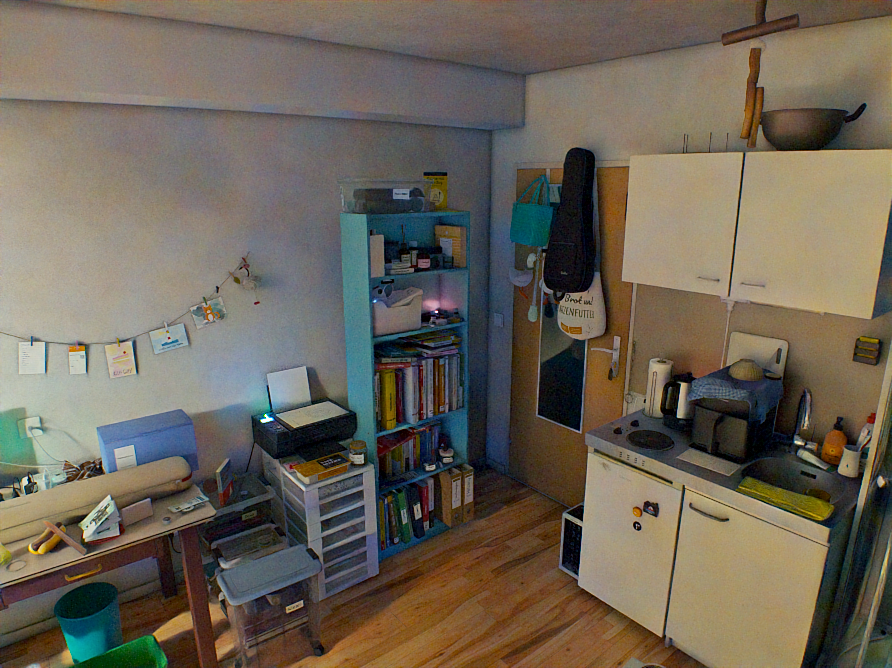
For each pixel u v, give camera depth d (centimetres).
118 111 226.1
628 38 237.8
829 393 227.4
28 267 217.2
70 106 215.3
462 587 279.8
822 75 211.1
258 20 212.0
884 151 177.1
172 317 255.7
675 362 279.7
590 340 317.9
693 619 226.3
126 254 238.7
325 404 298.4
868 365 214.8
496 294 371.3
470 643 244.3
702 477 212.9
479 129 344.7
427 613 262.1
